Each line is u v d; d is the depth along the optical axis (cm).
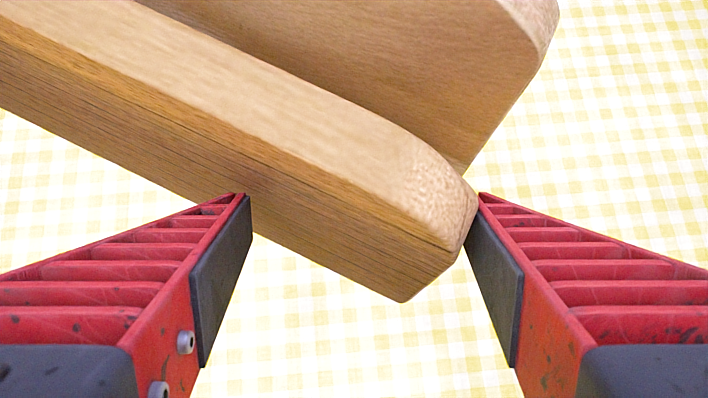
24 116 17.3
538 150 45.6
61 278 8.5
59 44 9.5
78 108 12.9
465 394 38.6
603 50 49.3
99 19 9.6
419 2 11.4
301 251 16.2
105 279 8.5
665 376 5.6
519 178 44.6
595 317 6.9
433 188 9.3
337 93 16.4
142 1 16.9
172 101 9.5
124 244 9.3
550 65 48.6
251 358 39.2
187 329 8.2
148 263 8.5
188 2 15.7
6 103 16.4
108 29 9.6
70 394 5.4
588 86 47.9
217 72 9.4
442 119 15.1
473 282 41.5
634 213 43.8
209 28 16.5
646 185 44.7
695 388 5.4
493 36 11.3
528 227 10.0
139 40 9.5
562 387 6.7
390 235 10.6
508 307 8.7
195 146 11.3
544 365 7.3
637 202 44.1
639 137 46.2
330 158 9.1
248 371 38.9
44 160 44.4
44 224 42.5
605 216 43.6
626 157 45.5
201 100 9.2
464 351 39.7
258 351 39.4
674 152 45.8
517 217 10.7
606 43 49.6
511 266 8.6
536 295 7.7
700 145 46.1
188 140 11.1
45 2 9.6
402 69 13.8
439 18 11.6
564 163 45.2
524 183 44.5
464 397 38.6
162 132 11.5
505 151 45.5
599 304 7.7
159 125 11.1
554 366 7.0
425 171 9.3
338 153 9.1
